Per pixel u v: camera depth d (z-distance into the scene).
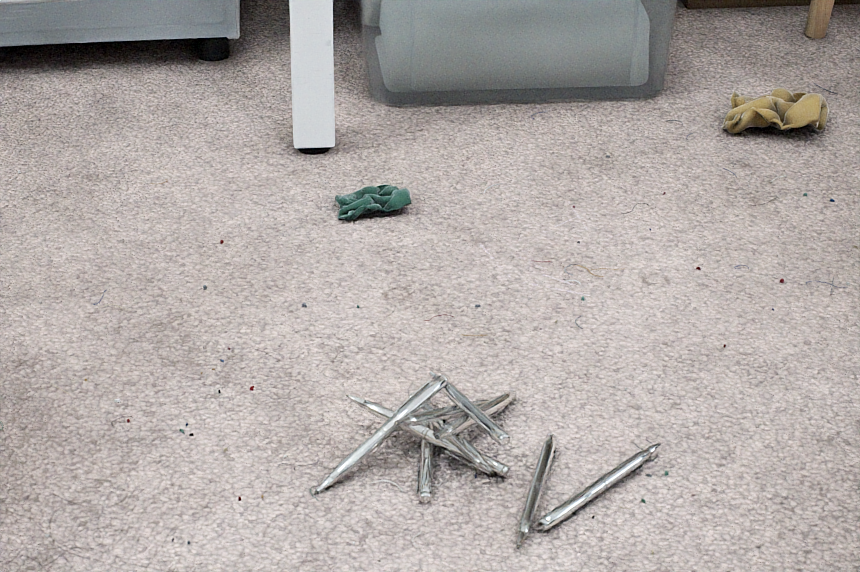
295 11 1.715
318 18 1.721
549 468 1.305
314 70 1.745
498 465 1.297
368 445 1.301
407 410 1.321
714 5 2.175
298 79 1.748
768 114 1.813
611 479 1.281
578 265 1.583
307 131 1.774
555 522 1.241
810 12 2.083
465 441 1.290
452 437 1.301
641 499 1.273
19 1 1.889
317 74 1.747
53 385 1.403
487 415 1.293
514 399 1.385
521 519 1.238
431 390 1.333
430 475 1.288
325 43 1.733
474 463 1.272
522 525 1.232
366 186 1.695
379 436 1.306
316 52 1.736
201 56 2.016
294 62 1.739
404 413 1.319
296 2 1.711
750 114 1.819
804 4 2.191
